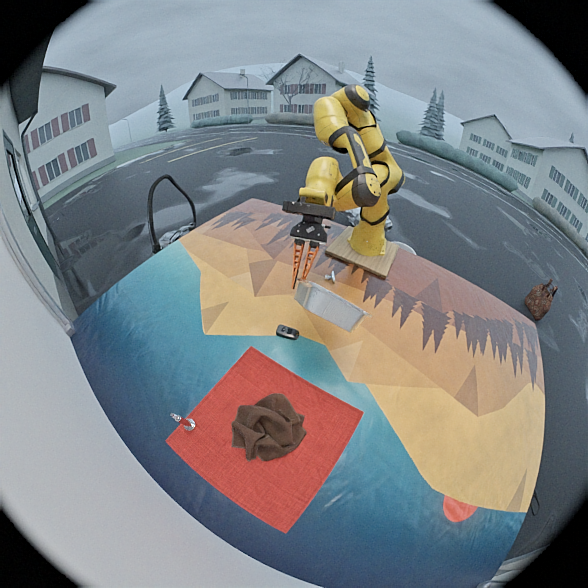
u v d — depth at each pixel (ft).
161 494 1.005
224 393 1.744
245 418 1.573
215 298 2.483
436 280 2.835
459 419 1.504
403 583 0.446
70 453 0.546
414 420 1.567
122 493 0.658
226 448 1.423
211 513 1.033
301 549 0.862
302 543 0.902
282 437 1.433
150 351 1.960
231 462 1.348
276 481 1.267
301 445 1.473
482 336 2.149
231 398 1.718
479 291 2.726
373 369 1.933
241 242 3.263
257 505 1.122
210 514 1.025
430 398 1.694
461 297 2.616
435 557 0.576
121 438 1.314
